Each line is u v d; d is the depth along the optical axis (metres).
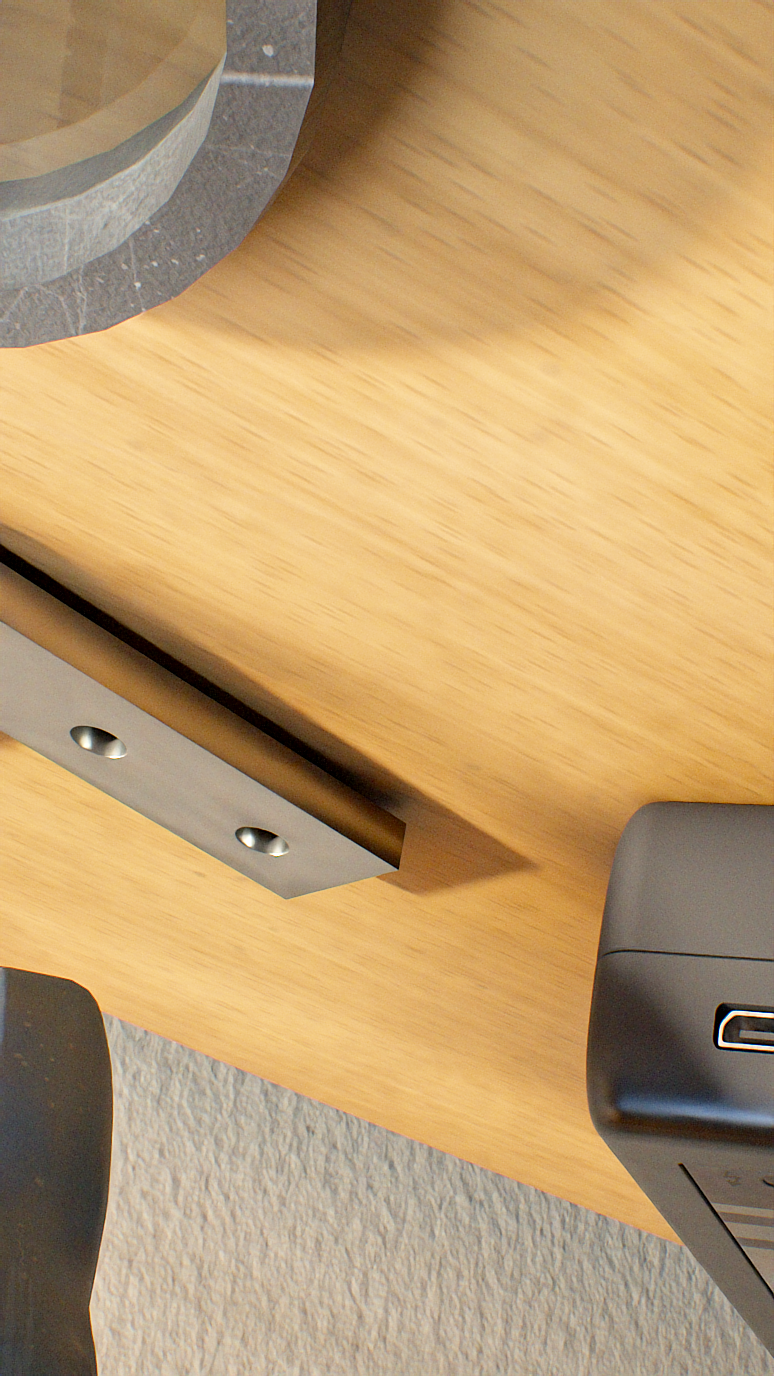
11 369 0.143
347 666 0.169
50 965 0.263
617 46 0.102
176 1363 0.290
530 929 0.210
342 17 0.093
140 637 0.174
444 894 0.207
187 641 0.172
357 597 0.159
